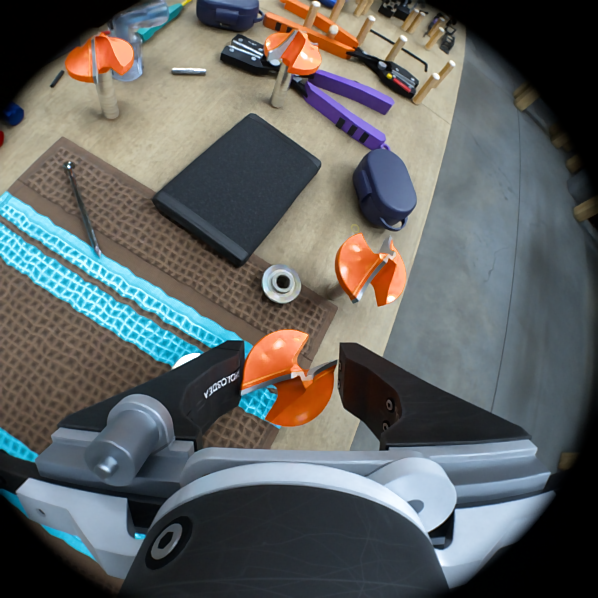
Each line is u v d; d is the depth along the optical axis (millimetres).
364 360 124
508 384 1228
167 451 70
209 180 199
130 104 215
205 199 194
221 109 237
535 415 1237
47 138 190
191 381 105
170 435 71
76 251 176
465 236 1373
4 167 176
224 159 207
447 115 329
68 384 158
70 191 184
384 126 287
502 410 1183
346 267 165
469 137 1623
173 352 178
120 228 187
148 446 63
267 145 222
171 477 63
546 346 1369
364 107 287
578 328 1507
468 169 1527
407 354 1113
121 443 57
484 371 1203
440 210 1367
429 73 347
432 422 79
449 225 1358
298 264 220
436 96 334
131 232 189
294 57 203
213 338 187
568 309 1511
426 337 1157
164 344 178
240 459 51
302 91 260
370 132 258
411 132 298
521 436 70
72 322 166
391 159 233
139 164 205
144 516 63
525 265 1468
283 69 217
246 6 242
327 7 329
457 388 1141
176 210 187
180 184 193
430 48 364
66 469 64
